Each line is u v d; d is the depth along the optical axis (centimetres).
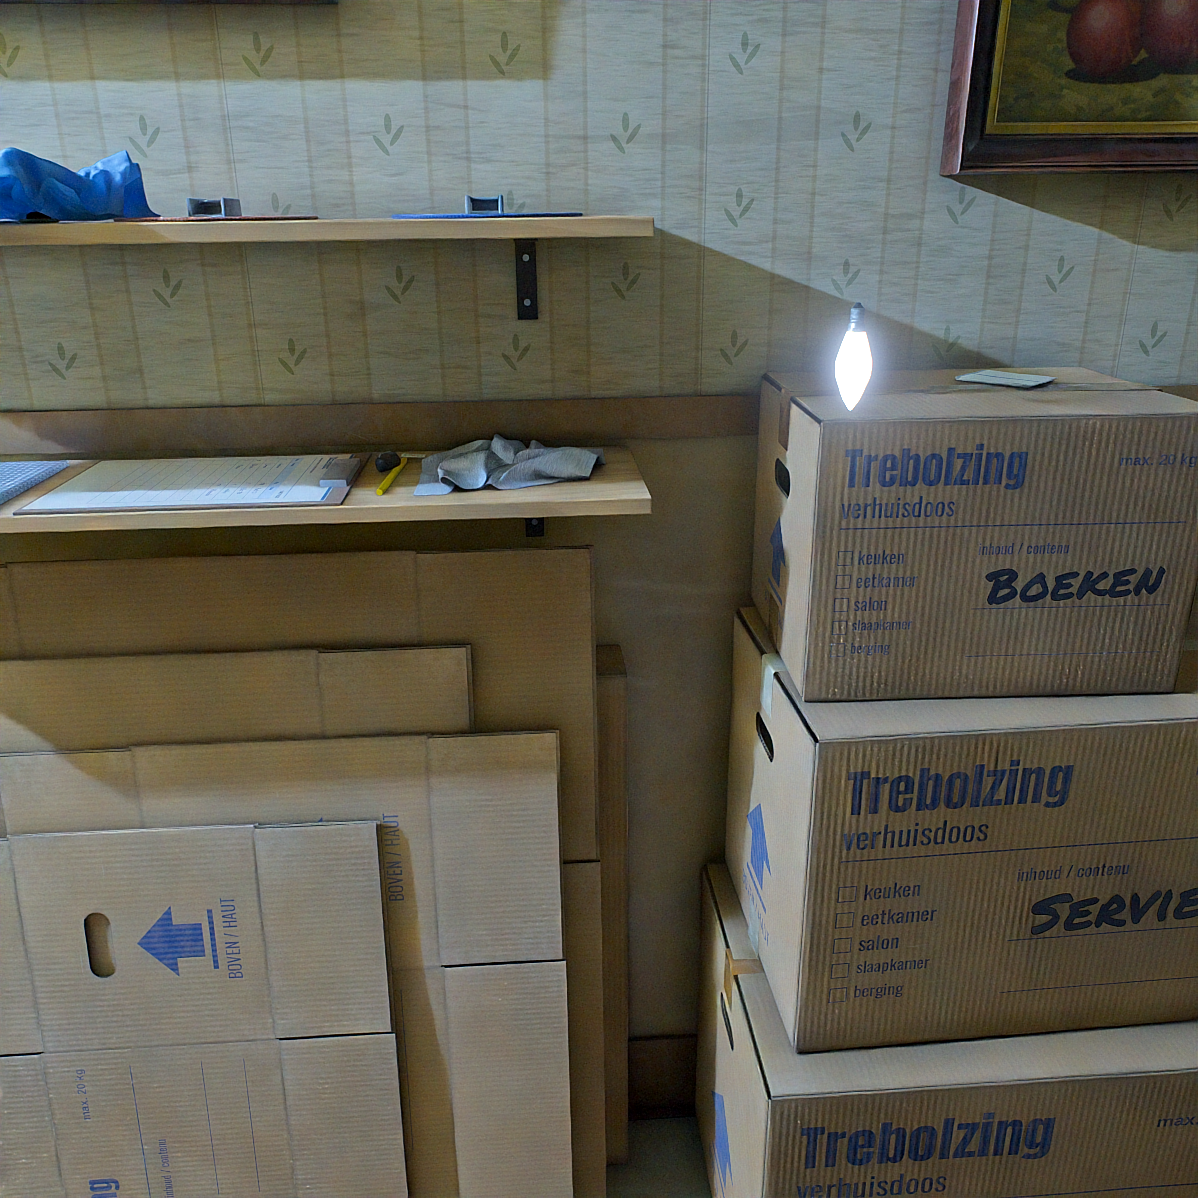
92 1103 128.8
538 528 130.0
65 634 118.0
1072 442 97.5
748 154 116.6
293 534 128.5
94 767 119.6
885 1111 110.2
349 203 115.5
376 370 122.2
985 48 112.5
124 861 121.5
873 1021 112.9
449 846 125.0
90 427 121.4
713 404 125.6
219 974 125.8
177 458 121.9
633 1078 162.9
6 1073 126.9
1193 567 102.5
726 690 140.5
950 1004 113.0
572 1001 135.0
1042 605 103.4
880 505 99.0
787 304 122.8
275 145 112.9
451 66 111.3
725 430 126.9
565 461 111.3
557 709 124.5
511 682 123.2
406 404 123.0
